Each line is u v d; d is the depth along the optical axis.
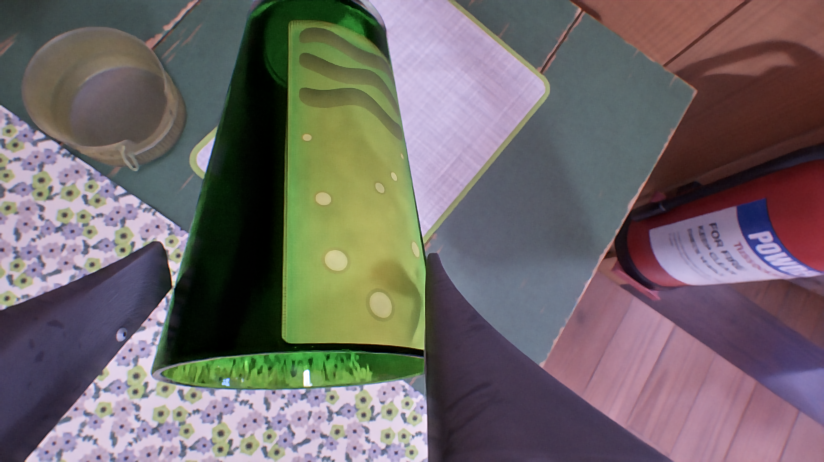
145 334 0.362
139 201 0.380
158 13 0.415
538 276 0.420
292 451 0.361
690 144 0.695
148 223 0.378
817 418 1.255
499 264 0.417
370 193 0.138
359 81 0.160
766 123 0.591
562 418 0.072
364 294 0.120
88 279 0.107
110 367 0.354
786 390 1.257
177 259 0.376
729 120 0.619
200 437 0.354
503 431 0.069
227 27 0.422
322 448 0.365
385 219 0.138
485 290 0.411
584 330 1.208
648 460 0.066
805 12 0.462
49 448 0.339
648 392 1.201
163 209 0.384
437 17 0.451
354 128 0.148
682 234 0.644
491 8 0.466
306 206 0.127
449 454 0.067
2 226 0.362
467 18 0.456
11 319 0.091
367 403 0.376
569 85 0.463
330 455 0.365
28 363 0.086
